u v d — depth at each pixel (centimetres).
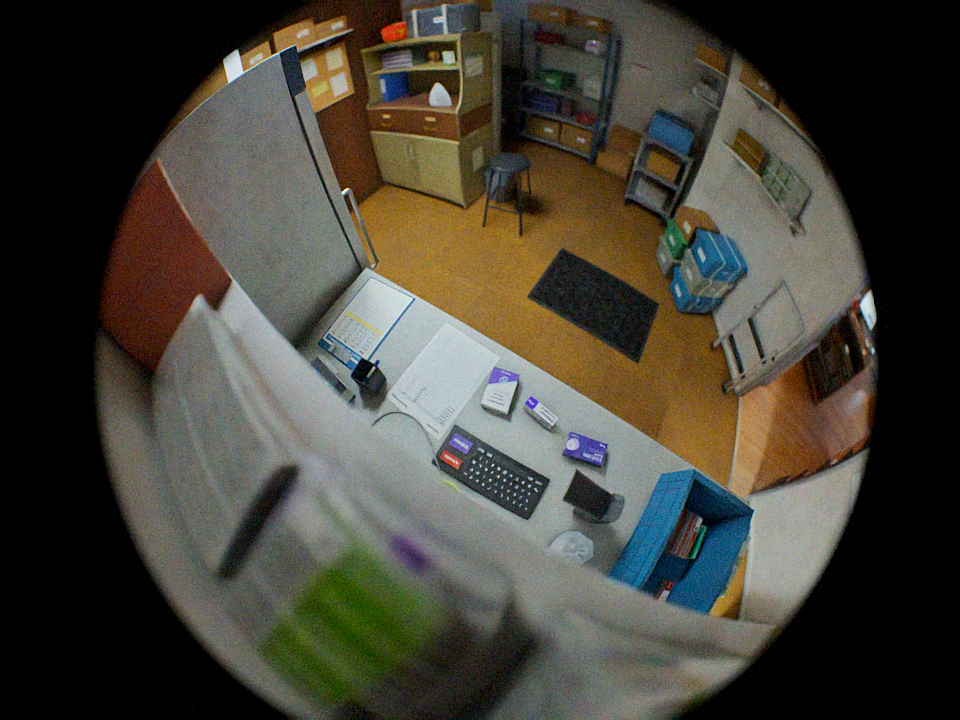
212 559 13.8
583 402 87.6
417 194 270.7
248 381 25.4
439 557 18.0
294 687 7.3
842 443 137.2
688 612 19.6
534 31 171.6
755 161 96.7
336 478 19.8
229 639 8.8
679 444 168.1
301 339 102.3
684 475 60.3
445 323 99.3
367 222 256.7
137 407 18.8
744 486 149.4
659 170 206.2
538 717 8.7
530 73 253.1
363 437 29.6
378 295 104.5
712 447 164.8
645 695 5.8
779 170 75.2
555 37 170.1
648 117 224.2
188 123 20.0
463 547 25.2
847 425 143.8
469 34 113.5
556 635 17.8
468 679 18.5
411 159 229.9
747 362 164.2
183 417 19.4
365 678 9.1
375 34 130.8
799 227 82.3
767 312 137.1
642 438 82.2
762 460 154.9
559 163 293.7
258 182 54.0
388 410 87.9
